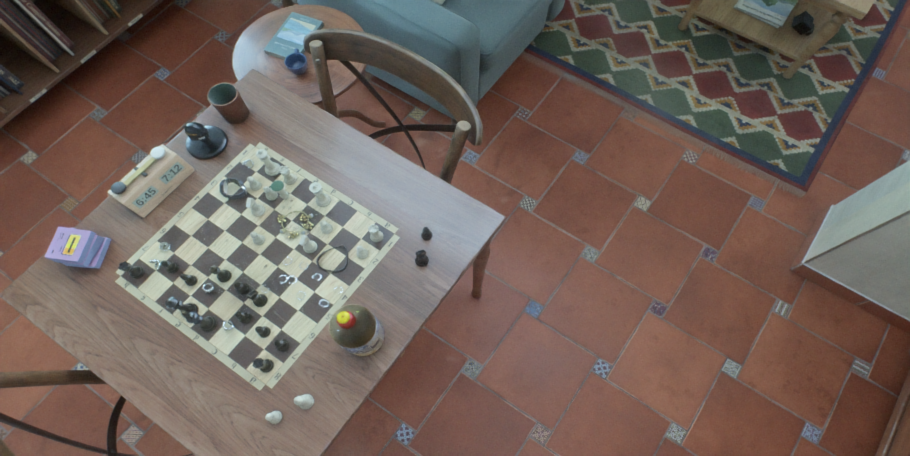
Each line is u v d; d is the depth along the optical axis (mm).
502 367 1828
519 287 1940
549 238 2016
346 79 1616
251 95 1373
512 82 2299
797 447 1732
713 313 1905
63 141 2175
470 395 1792
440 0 1866
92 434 1740
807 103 2255
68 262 1142
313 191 1182
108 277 1180
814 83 2296
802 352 1852
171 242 1213
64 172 2118
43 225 2029
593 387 1803
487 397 1790
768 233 2027
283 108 1358
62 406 1773
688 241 2013
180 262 1194
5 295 1163
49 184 2098
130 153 2154
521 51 2164
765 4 2291
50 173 2116
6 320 1885
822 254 1800
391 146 2172
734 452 1726
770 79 2303
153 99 2258
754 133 2196
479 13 1889
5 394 1787
